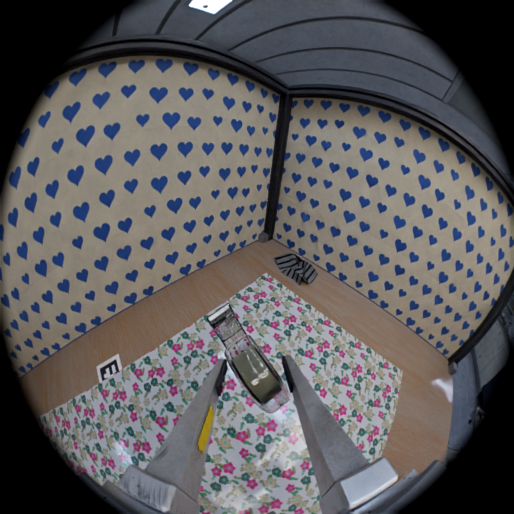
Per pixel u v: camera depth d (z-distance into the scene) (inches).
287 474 5.30
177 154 12.60
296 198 24.72
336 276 24.33
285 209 27.12
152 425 6.66
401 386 9.74
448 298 10.22
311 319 17.57
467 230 6.48
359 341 15.15
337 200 19.96
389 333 15.84
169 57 5.61
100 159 6.89
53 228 4.91
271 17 9.17
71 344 7.77
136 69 4.44
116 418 5.52
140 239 13.51
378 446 5.45
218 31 13.49
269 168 23.82
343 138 15.58
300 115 17.95
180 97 9.28
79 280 8.59
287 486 4.40
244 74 11.37
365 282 20.71
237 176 19.95
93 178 7.09
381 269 18.20
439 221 9.87
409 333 15.40
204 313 16.71
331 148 17.39
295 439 7.74
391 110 9.00
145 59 4.27
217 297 18.80
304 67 29.04
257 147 19.82
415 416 6.11
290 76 37.44
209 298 18.49
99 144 6.14
